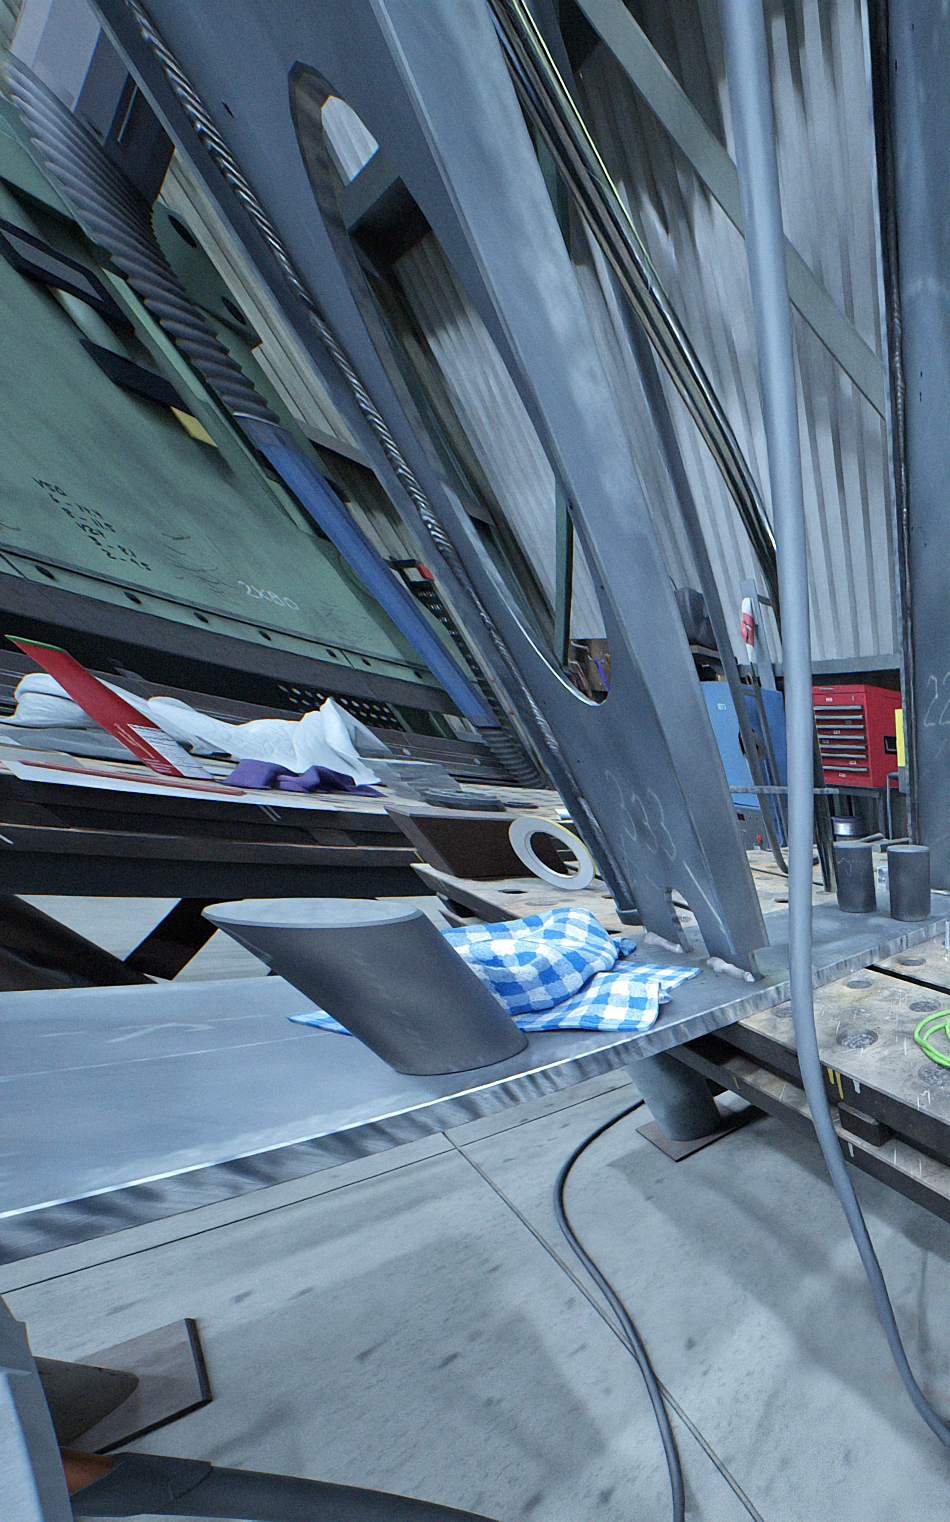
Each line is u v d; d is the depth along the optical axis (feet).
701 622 11.910
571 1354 3.240
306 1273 3.777
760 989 1.780
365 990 1.089
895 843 5.562
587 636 16.601
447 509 1.464
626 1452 2.800
